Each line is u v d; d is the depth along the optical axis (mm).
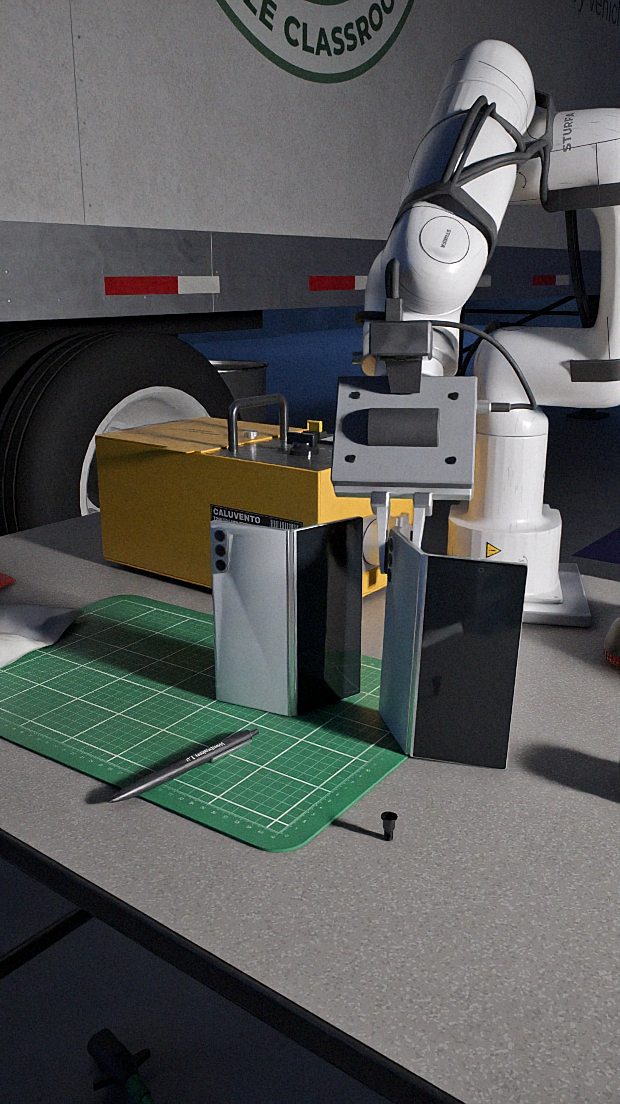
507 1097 407
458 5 3659
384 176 3469
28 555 1199
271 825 605
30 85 2248
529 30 4145
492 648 652
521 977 476
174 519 1055
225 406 3015
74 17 2310
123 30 2432
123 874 559
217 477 997
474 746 675
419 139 3609
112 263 2534
